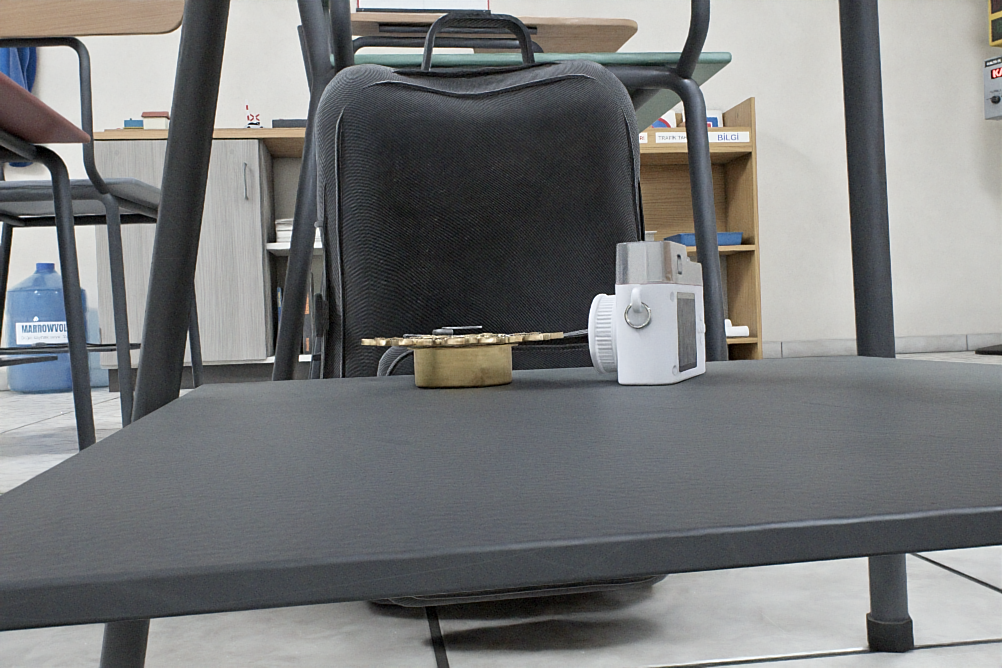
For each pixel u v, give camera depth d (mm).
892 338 577
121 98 3615
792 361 528
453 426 266
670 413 280
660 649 602
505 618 674
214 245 3260
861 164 569
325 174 693
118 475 197
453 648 616
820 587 724
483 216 680
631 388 378
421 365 417
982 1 4069
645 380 388
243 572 120
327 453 220
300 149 3522
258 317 3282
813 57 3973
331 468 197
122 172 3218
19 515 157
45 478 196
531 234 687
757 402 304
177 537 137
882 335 573
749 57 3937
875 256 571
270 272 3430
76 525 148
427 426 268
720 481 167
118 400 2891
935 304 4057
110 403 2784
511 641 626
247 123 3677
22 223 1988
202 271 3256
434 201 678
